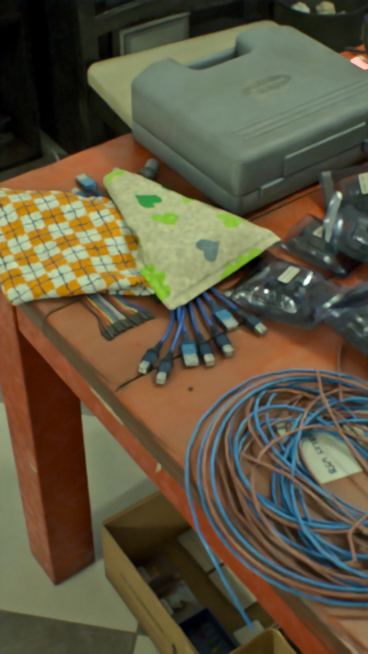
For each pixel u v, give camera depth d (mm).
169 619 1369
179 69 1154
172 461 837
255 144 1037
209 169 1069
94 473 1736
